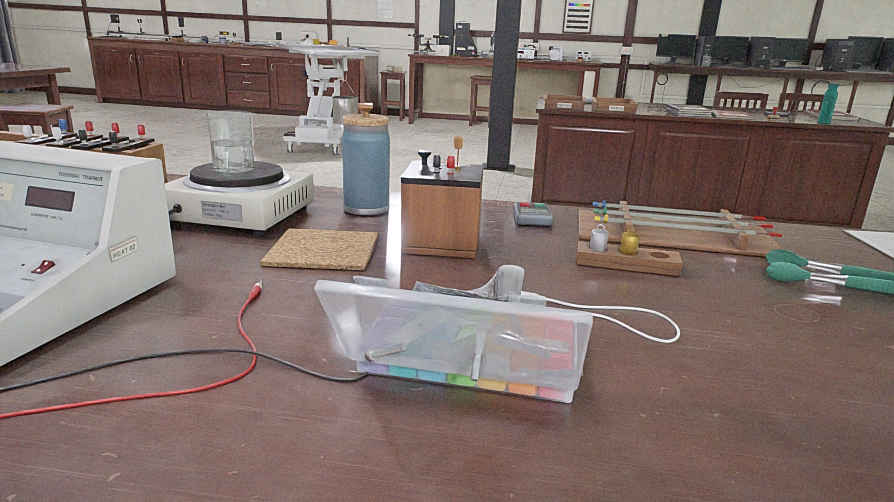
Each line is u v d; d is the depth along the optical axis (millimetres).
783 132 3760
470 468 492
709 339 718
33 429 518
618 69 7956
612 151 3954
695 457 517
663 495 473
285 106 8076
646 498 469
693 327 745
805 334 740
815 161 3786
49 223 727
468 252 931
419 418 551
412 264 902
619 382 621
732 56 7521
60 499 446
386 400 575
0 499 445
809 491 485
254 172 1044
